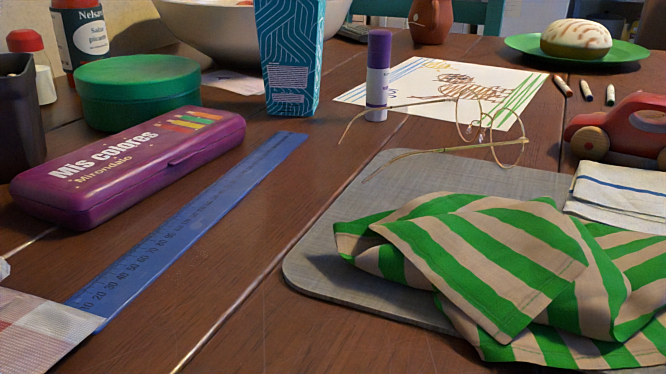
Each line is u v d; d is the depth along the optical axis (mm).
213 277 329
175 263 341
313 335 284
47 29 723
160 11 744
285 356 270
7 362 245
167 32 944
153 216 395
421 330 289
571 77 774
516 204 341
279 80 583
